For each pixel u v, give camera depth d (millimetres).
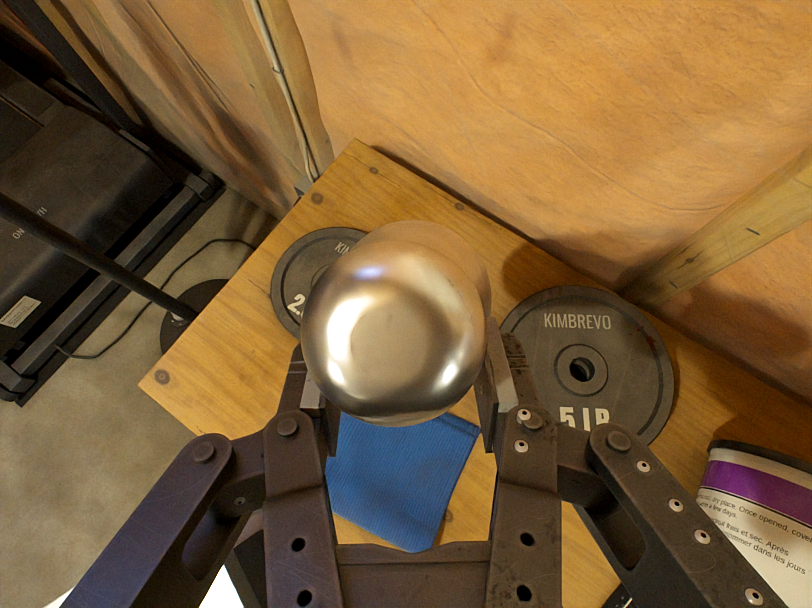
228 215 1488
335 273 96
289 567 79
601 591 458
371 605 79
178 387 533
